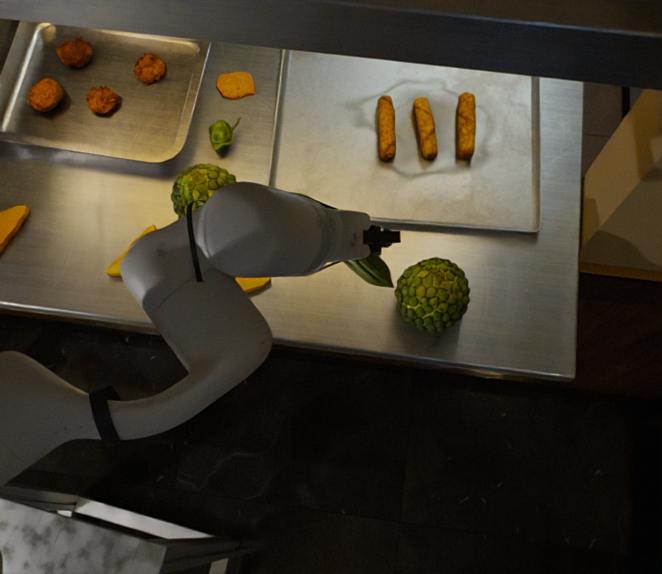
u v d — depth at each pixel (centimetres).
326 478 193.6
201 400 56.1
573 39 60.2
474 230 109.5
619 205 94.8
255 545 188.6
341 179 111.9
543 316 105.3
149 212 111.0
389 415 198.5
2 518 107.0
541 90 116.8
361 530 189.4
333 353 107.9
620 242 105.4
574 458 194.5
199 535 176.4
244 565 187.1
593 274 113.8
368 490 192.5
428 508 191.0
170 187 112.3
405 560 187.1
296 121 115.1
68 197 111.9
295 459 195.2
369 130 114.5
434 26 61.0
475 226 107.8
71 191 112.2
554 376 102.9
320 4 60.3
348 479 193.4
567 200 110.9
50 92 113.2
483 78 117.2
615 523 189.3
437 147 111.2
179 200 103.1
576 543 187.9
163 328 57.8
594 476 193.0
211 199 56.1
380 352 104.0
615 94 228.7
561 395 199.0
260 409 199.4
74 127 115.5
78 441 197.3
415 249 108.7
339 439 196.7
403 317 102.4
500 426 197.3
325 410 199.2
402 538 188.7
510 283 106.9
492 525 189.5
